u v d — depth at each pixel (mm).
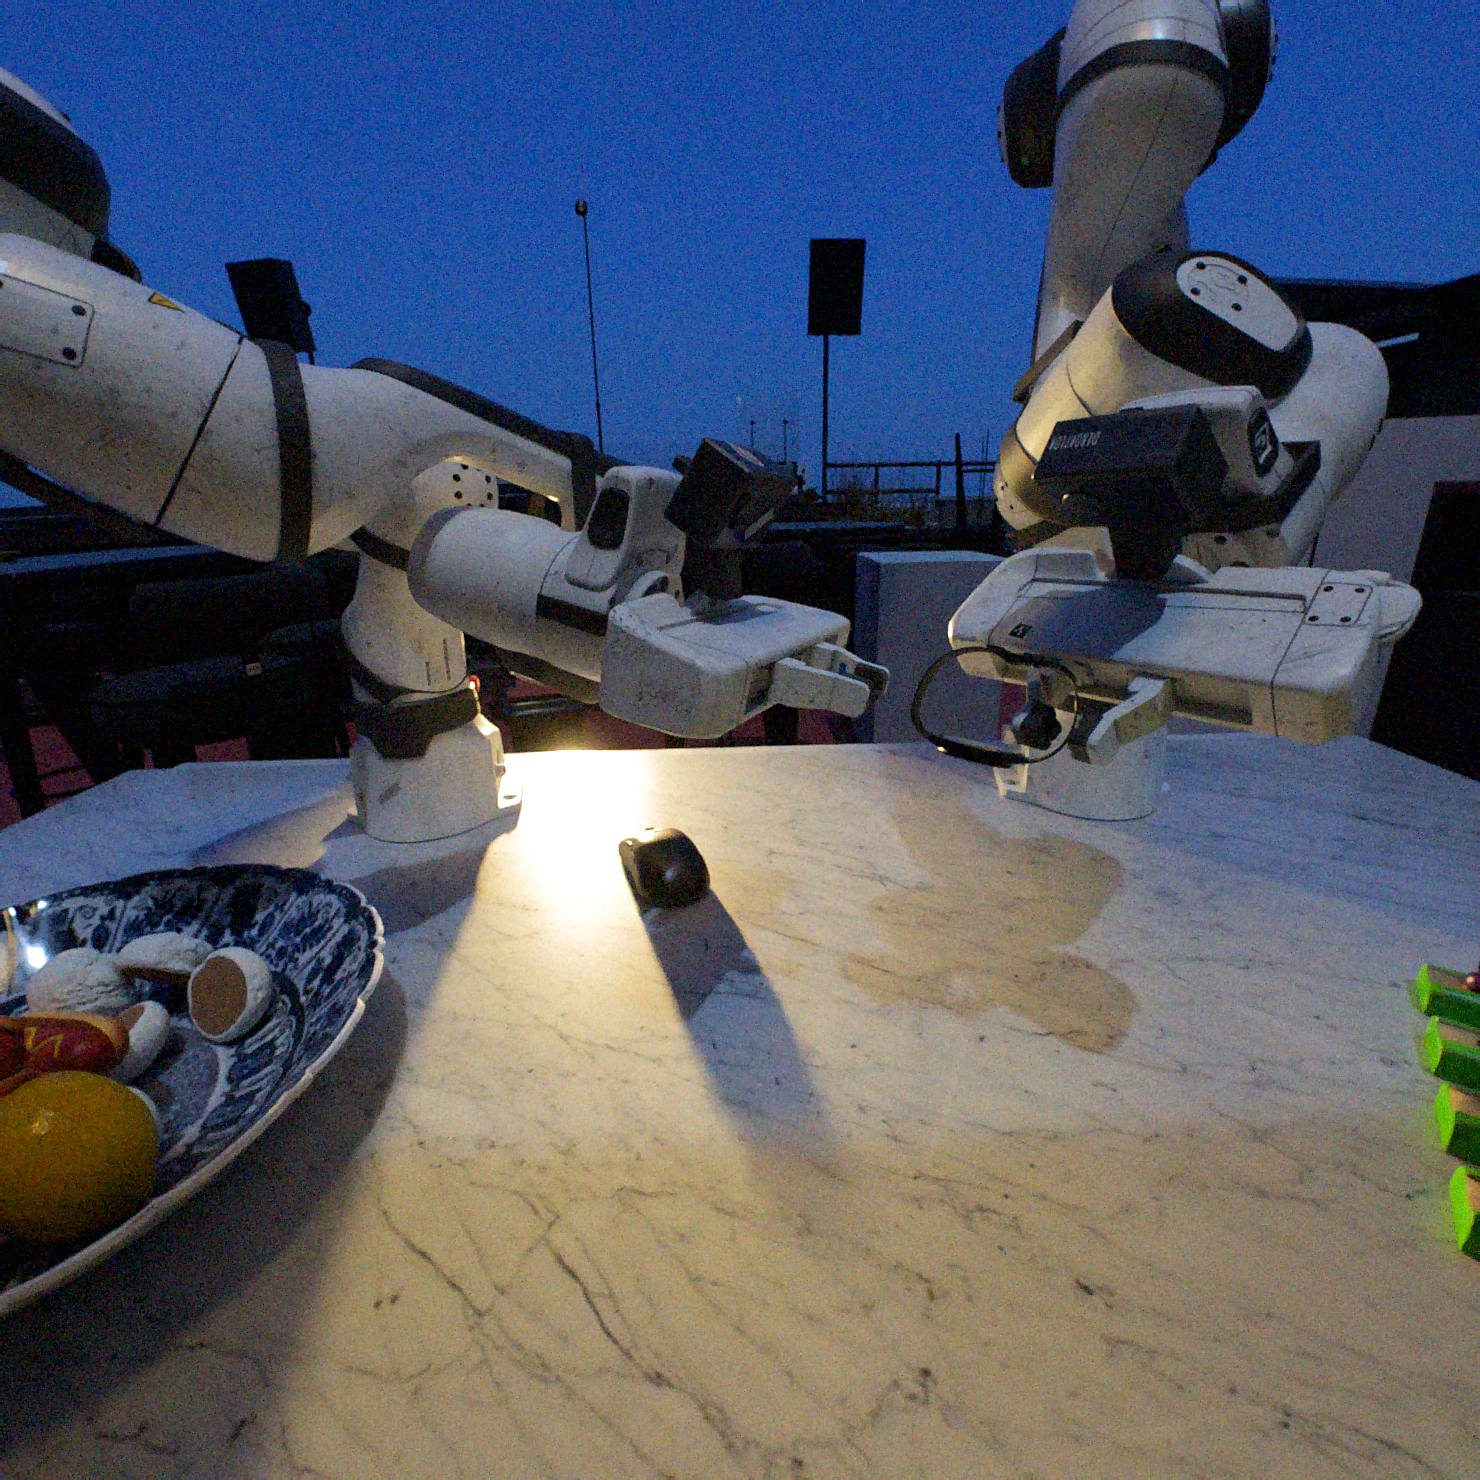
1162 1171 327
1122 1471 219
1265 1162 328
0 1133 253
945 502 6720
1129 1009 435
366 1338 264
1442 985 413
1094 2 450
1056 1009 438
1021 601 391
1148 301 354
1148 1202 312
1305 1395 236
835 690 351
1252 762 837
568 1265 293
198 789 828
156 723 1276
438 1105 376
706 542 350
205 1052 397
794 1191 325
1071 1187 321
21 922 434
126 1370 250
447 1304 277
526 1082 391
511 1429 236
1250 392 300
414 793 677
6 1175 248
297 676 1468
